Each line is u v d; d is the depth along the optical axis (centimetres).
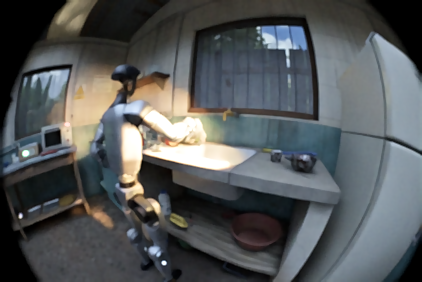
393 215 16.9
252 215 99.2
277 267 61.4
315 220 42.6
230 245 82.2
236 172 52.4
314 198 39.5
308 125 83.5
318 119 81.3
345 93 55.4
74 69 95.4
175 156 71.4
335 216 56.3
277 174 51.2
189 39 110.6
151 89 147.4
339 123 71.5
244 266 65.8
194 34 109.6
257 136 102.9
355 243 27.1
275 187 45.7
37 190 67.0
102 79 147.0
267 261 67.1
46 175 85.9
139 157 56.1
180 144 106.4
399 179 16.0
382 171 22.3
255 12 75.0
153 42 134.5
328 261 41.8
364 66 25.8
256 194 112.0
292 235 61.1
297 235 48.0
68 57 75.0
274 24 76.3
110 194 131.5
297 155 61.9
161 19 121.4
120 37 147.6
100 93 152.4
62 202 92.2
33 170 47.9
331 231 54.6
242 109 103.0
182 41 114.7
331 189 36.9
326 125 77.0
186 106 127.5
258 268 62.7
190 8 97.6
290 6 58.2
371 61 19.1
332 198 36.1
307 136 85.4
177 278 77.6
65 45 57.1
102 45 119.1
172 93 131.1
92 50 108.0
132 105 44.6
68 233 76.9
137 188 59.3
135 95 165.8
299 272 77.9
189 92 126.5
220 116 113.5
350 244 30.2
